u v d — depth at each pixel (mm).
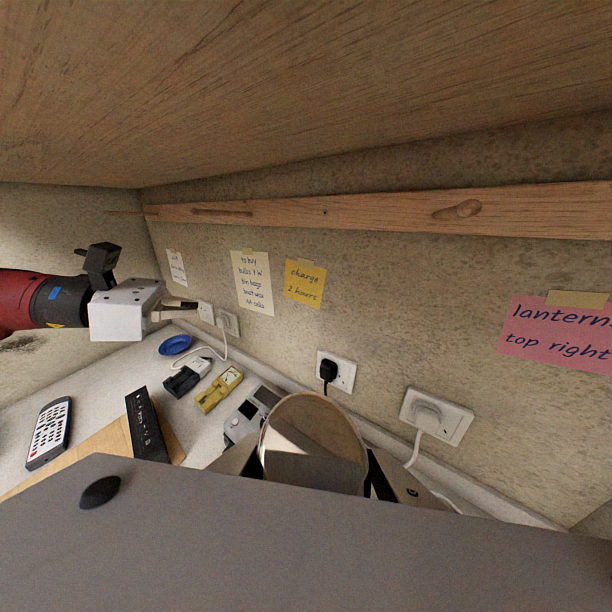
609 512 221
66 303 257
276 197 342
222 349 637
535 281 200
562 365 208
